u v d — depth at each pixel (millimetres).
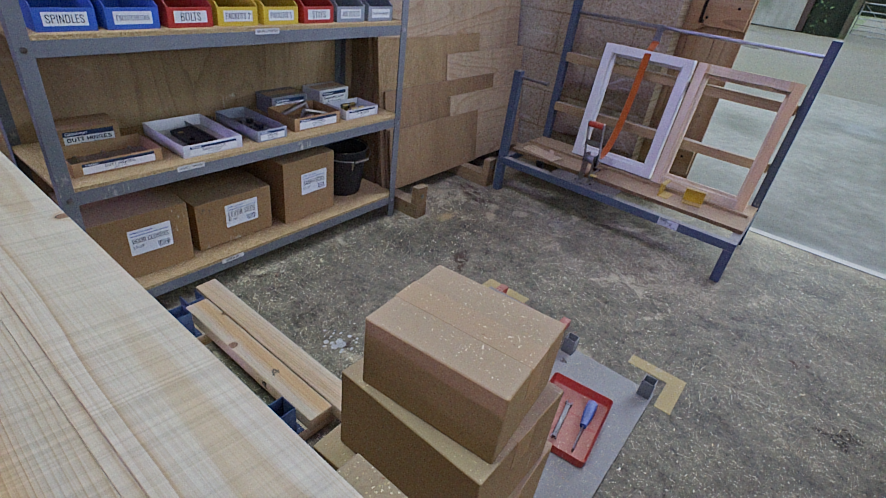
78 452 396
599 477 1303
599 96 2714
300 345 1608
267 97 1963
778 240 2680
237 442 401
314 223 2052
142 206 1582
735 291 2191
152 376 448
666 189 2528
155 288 1611
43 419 417
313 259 2035
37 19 1133
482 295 735
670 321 1947
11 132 1473
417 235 2297
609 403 1501
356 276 1968
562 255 2290
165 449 389
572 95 3044
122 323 500
